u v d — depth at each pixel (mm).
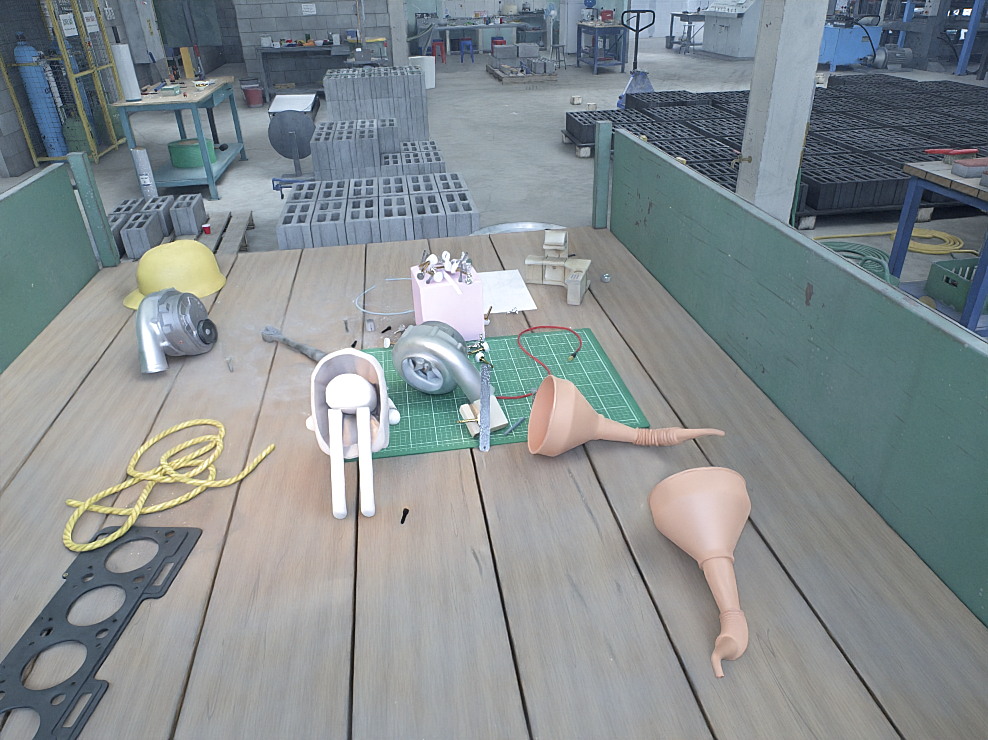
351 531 1133
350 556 1084
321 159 4818
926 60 12191
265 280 2111
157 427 1420
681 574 1032
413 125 6610
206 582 1045
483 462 1285
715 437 1332
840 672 881
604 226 2445
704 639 930
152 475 1242
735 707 843
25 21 7626
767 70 3899
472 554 1080
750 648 916
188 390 1547
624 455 1291
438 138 8256
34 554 1108
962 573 973
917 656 898
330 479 1254
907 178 4906
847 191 4904
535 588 1016
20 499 1230
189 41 7096
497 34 17319
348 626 966
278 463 1301
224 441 1369
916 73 11969
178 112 7209
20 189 1816
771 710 838
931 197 4999
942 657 895
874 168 5172
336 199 3497
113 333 1816
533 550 1084
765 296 1431
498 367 1588
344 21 11355
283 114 6487
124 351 1723
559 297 1935
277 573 1057
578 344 1676
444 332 1410
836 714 831
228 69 15910
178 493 1232
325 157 4816
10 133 7097
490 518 1151
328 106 6415
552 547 1088
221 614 991
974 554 948
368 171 4906
